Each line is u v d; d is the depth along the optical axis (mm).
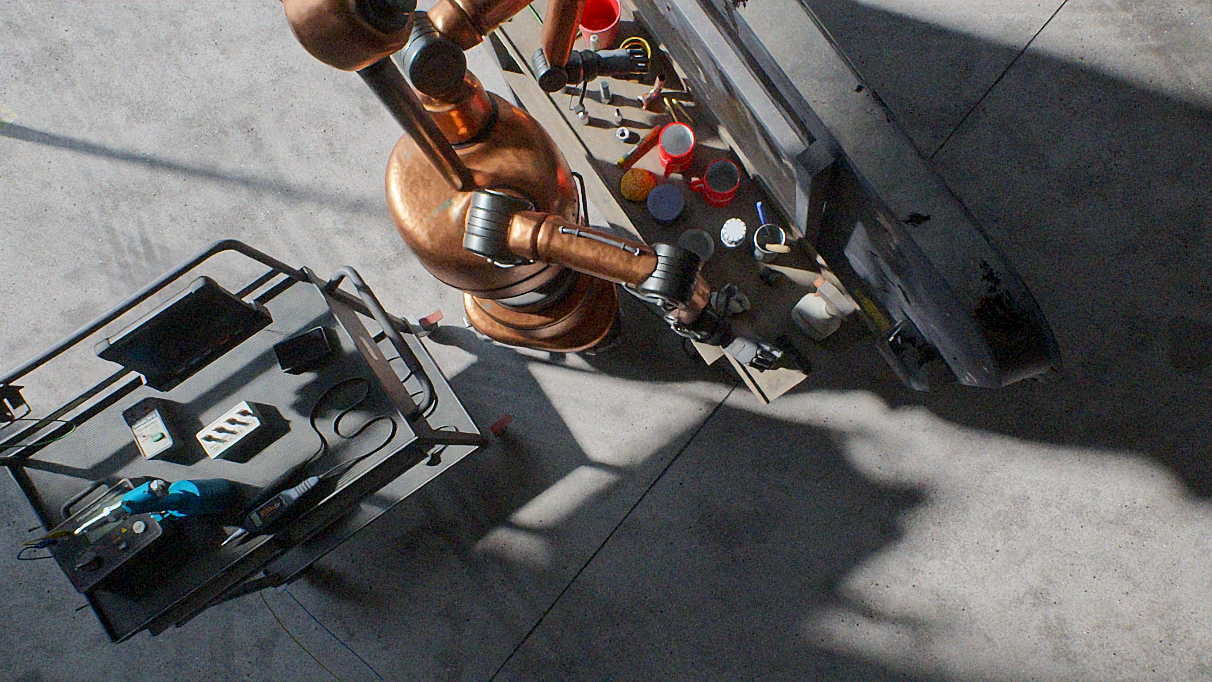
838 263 1924
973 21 2658
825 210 1582
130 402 1783
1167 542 2424
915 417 2510
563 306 2114
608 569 2507
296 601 2550
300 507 1731
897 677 2419
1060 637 2408
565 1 1453
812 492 2500
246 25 2810
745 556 2488
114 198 2758
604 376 2584
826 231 1743
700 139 1771
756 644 2454
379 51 893
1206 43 2603
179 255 2720
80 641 2578
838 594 2458
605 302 2349
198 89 2791
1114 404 2481
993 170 2593
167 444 1722
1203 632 2391
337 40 872
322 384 1763
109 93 2806
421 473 2391
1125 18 2628
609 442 2556
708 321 1553
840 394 2532
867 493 2490
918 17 2671
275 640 2542
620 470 2543
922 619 2435
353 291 2670
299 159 2738
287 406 1761
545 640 2492
